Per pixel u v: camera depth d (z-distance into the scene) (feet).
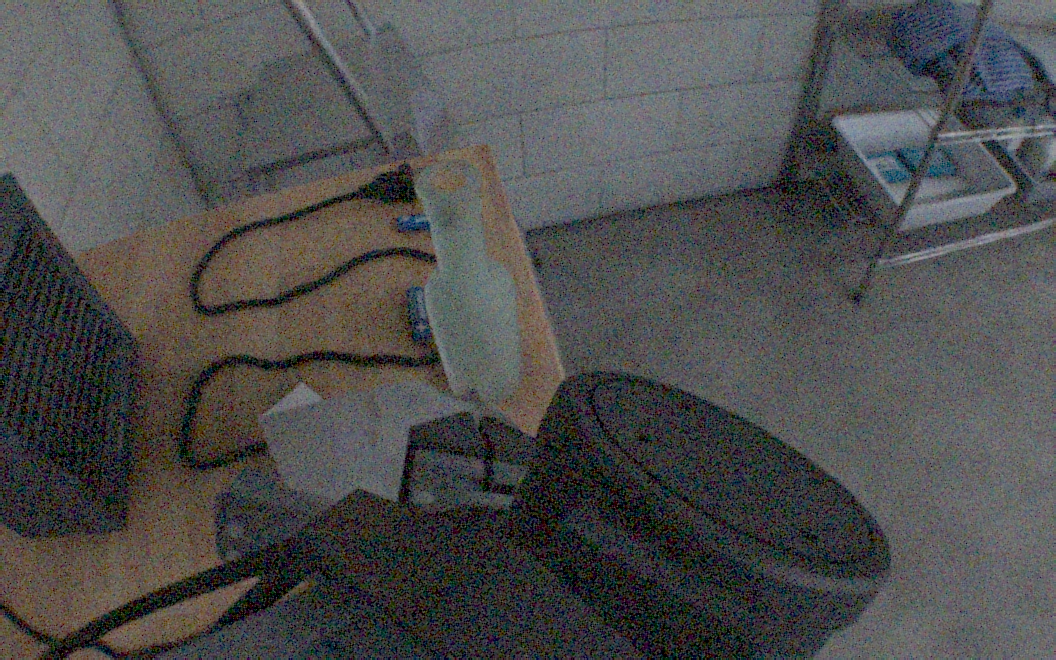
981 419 4.429
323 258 1.804
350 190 1.968
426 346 1.610
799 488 0.290
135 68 3.430
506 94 4.578
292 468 1.195
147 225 3.457
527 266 1.746
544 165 5.239
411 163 2.024
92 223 2.760
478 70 4.350
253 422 1.500
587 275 5.508
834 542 0.240
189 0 3.287
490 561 0.187
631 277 5.473
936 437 4.388
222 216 1.946
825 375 4.804
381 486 1.099
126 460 1.402
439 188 1.039
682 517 0.212
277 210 1.940
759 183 6.000
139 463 1.435
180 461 1.439
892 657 3.448
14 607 1.173
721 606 0.187
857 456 4.374
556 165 5.269
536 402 1.503
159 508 1.363
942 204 4.498
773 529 0.230
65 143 2.525
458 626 0.170
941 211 4.706
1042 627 3.311
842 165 5.315
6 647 1.102
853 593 0.208
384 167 2.022
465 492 0.650
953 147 5.309
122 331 1.536
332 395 1.538
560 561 0.203
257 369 1.592
